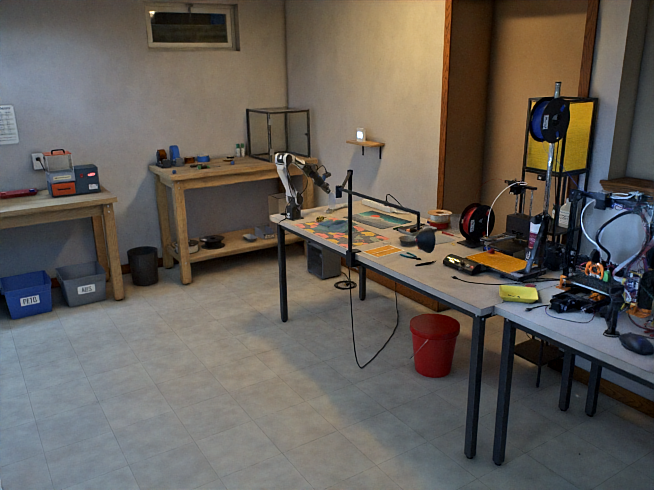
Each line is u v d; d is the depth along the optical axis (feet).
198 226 17.087
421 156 12.993
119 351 11.833
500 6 11.878
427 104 12.541
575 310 7.489
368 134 14.510
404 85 13.060
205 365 11.229
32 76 13.857
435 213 11.176
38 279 14.442
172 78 15.633
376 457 8.541
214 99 16.403
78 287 13.963
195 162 16.204
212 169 15.085
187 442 8.950
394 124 13.591
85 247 15.494
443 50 11.817
